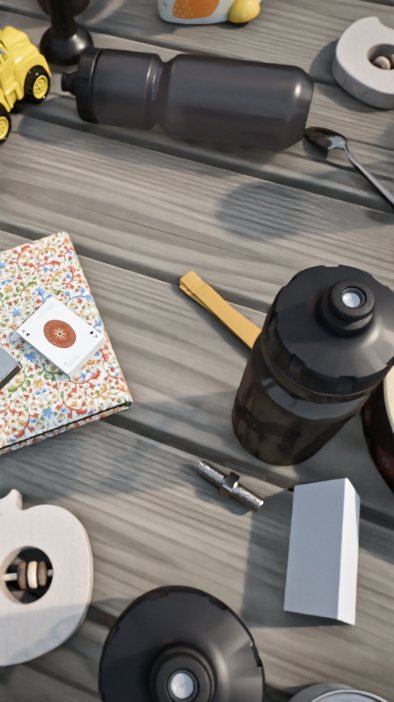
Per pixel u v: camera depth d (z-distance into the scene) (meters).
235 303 0.523
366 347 0.274
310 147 0.568
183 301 0.507
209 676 0.206
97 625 0.407
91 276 0.523
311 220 0.535
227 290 0.511
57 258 0.509
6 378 0.456
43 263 0.508
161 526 0.430
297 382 0.288
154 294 0.512
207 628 0.229
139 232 0.540
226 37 0.639
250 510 0.431
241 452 0.450
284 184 0.567
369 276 0.292
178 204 0.551
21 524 0.416
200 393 0.471
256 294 0.506
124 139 0.598
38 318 0.472
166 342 0.492
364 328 0.270
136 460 0.451
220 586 0.411
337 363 0.273
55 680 0.393
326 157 0.562
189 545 0.423
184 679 0.208
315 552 0.390
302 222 0.534
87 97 0.545
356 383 0.273
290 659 0.390
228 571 0.415
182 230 0.538
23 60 0.570
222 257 0.524
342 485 0.386
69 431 0.464
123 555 0.423
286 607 0.399
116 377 0.460
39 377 0.464
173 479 0.444
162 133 0.587
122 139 0.599
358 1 0.651
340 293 0.265
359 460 0.442
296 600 0.392
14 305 0.492
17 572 0.404
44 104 0.612
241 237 0.531
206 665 0.215
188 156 0.584
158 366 0.483
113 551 0.425
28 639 0.385
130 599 0.411
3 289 0.500
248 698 0.220
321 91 0.598
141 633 0.230
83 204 0.557
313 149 0.567
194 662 0.207
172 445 0.608
